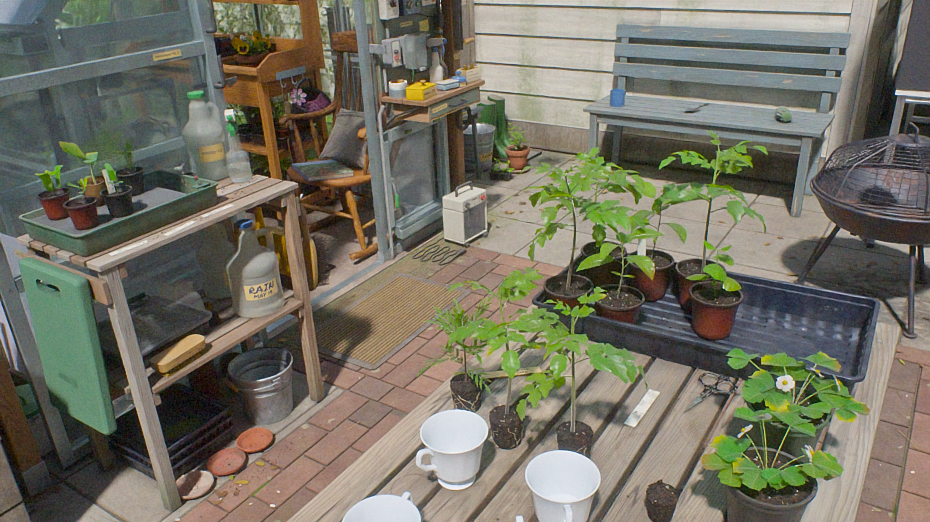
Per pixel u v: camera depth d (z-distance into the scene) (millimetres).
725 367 1185
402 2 3153
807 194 4071
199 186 2055
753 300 1381
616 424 1094
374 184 3358
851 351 1235
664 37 4243
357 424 2407
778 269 3278
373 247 3583
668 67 4276
